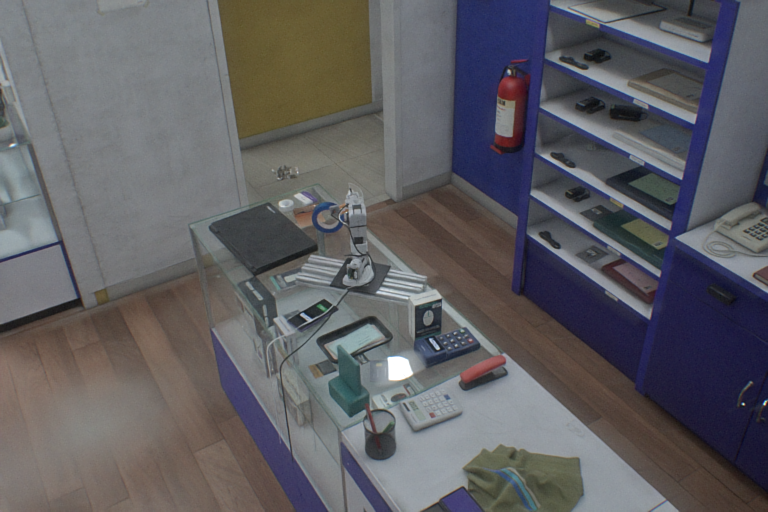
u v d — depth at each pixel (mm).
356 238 2402
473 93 4329
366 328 2292
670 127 3028
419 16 4107
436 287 3958
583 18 2908
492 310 3791
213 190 3942
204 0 3445
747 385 2688
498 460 1850
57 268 3711
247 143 5291
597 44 3279
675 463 2992
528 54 3818
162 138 3655
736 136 2672
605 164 3309
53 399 3364
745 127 2675
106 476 3010
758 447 2759
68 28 3193
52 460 3081
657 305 3037
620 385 3347
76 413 3292
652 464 2992
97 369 3516
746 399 2738
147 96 3517
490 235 4344
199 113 3695
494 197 4477
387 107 4382
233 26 4836
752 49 2472
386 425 1983
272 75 5147
